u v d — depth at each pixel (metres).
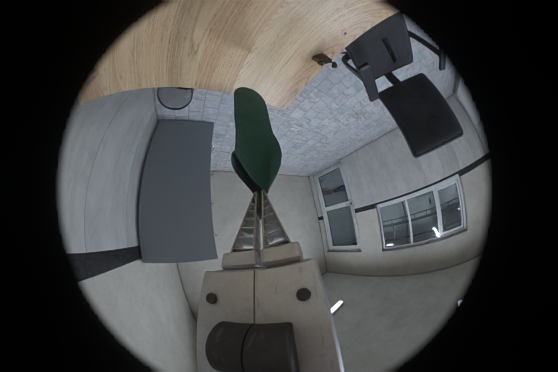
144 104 0.458
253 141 0.166
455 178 0.538
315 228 3.050
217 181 2.156
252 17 0.085
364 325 0.686
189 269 1.434
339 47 0.155
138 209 0.591
